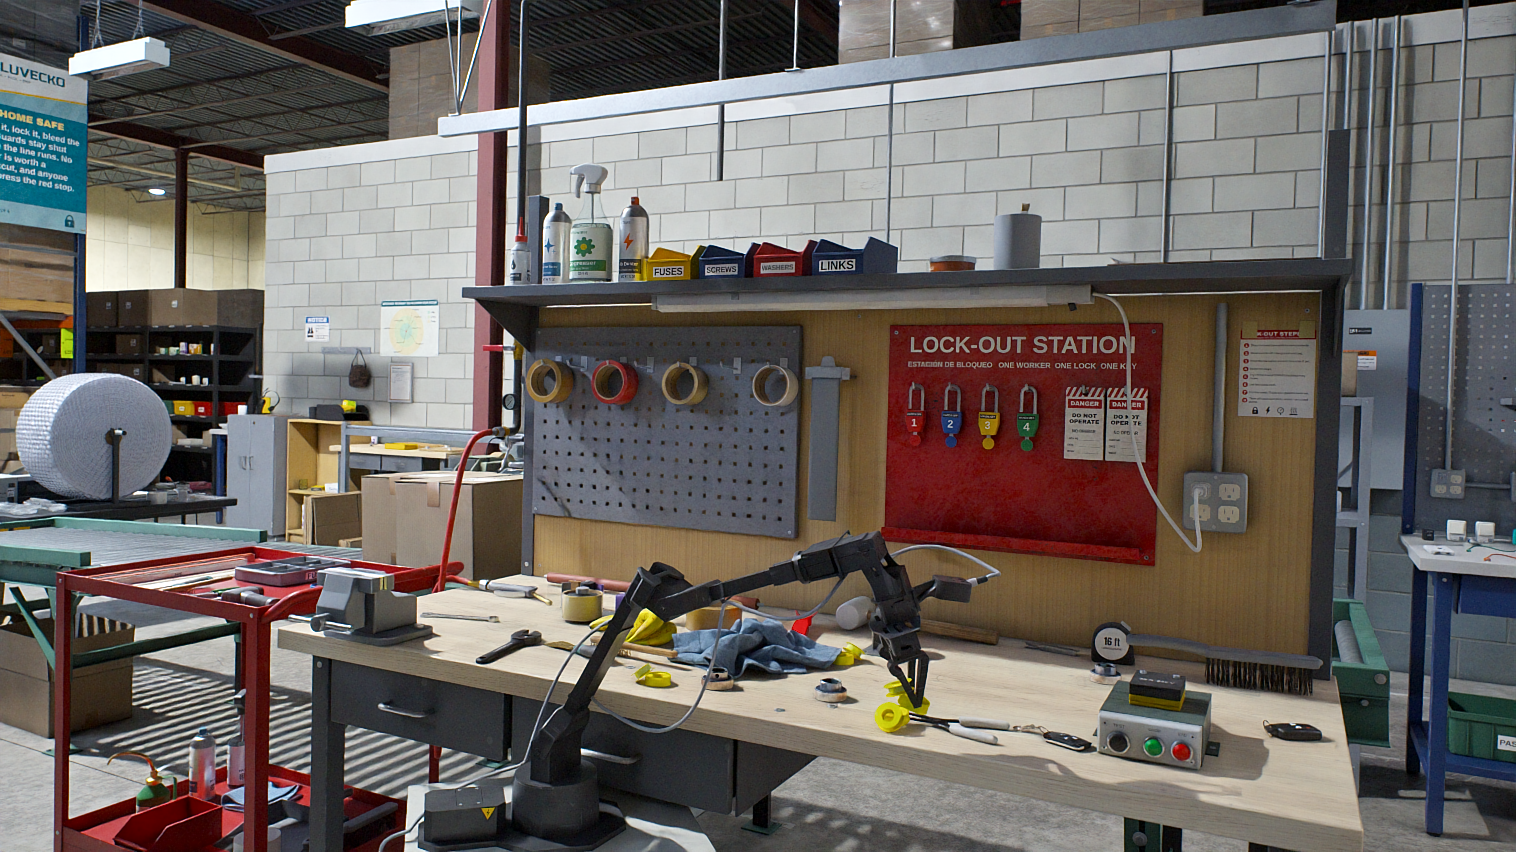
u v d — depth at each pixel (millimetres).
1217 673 1739
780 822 3313
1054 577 2004
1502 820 3477
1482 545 3612
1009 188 6318
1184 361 1894
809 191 6931
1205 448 1879
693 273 2114
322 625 1820
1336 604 2524
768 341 2266
